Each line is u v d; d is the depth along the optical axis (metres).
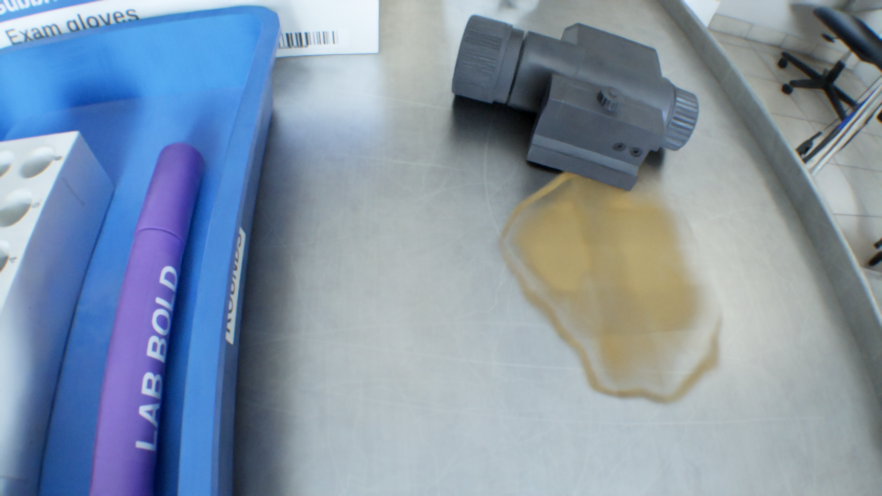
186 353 0.137
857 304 0.169
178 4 0.190
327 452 0.129
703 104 0.250
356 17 0.216
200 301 0.103
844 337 0.169
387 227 0.175
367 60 0.234
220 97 0.204
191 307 0.146
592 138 0.188
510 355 0.152
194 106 0.200
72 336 0.133
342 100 0.214
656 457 0.136
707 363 0.156
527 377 0.148
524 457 0.134
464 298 0.162
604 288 0.170
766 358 0.160
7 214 0.122
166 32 0.173
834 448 0.140
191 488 0.080
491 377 0.147
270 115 0.197
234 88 0.204
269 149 0.192
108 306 0.141
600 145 0.190
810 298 0.179
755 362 0.158
